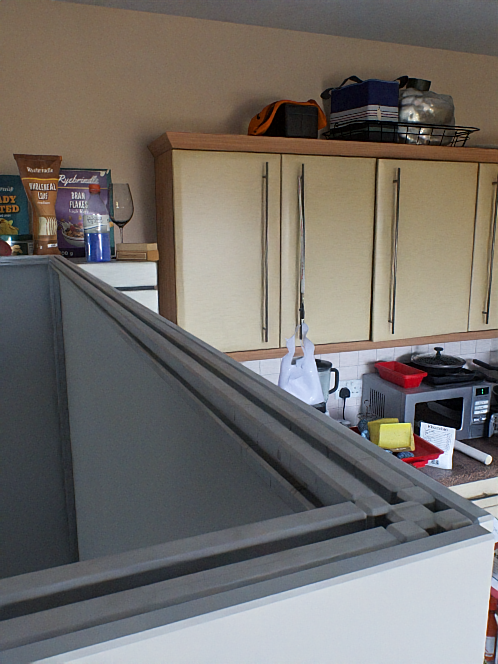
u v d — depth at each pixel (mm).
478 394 2455
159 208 2124
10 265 1195
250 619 98
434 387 2403
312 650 105
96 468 839
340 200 2112
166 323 375
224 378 251
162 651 92
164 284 2137
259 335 2096
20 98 1960
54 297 1241
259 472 188
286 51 2260
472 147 2384
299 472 160
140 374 468
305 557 111
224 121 2224
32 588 102
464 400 2436
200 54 2145
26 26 1926
